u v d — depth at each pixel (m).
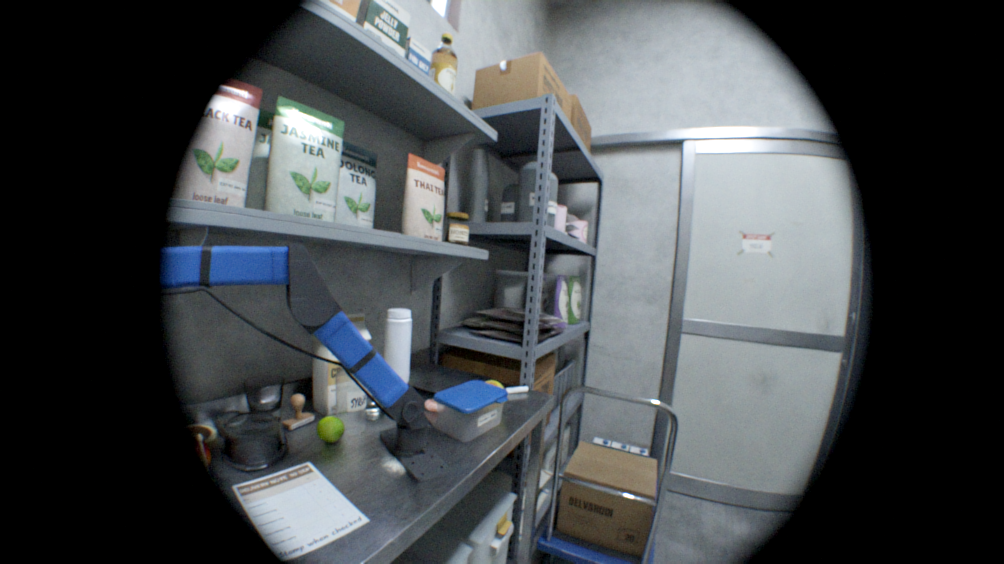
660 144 1.783
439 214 0.925
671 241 1.772
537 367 1.245
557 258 2.086
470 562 0.806
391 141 1.001
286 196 0.542
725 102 1.608
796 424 1.441
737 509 1.536
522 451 1.083
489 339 1.181
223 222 0.414
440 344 1.337
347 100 0.821
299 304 0.435
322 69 0.665
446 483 0.540
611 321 1.934
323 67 0.657
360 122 0.887
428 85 0.762
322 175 0.596
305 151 0.564
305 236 0.543
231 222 0.424
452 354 1.291
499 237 1.526
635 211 1.859
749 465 1.544
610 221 1.927
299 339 0.794
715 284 1.636
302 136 0.560
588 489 1.166
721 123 1.626
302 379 0.790
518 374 1.136
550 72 1.173
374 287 1.006
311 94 0.740
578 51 1.988
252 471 0.477
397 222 1.066
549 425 1.438
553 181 1.226
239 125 0.454
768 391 1.514
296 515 0.404
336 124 0.634
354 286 0.938
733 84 1.580
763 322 1.528
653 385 1.826
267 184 0.532
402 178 1.064
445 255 0.992
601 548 1.133
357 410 0.659
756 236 1.537
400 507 0.466
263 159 0.576
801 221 1.433
